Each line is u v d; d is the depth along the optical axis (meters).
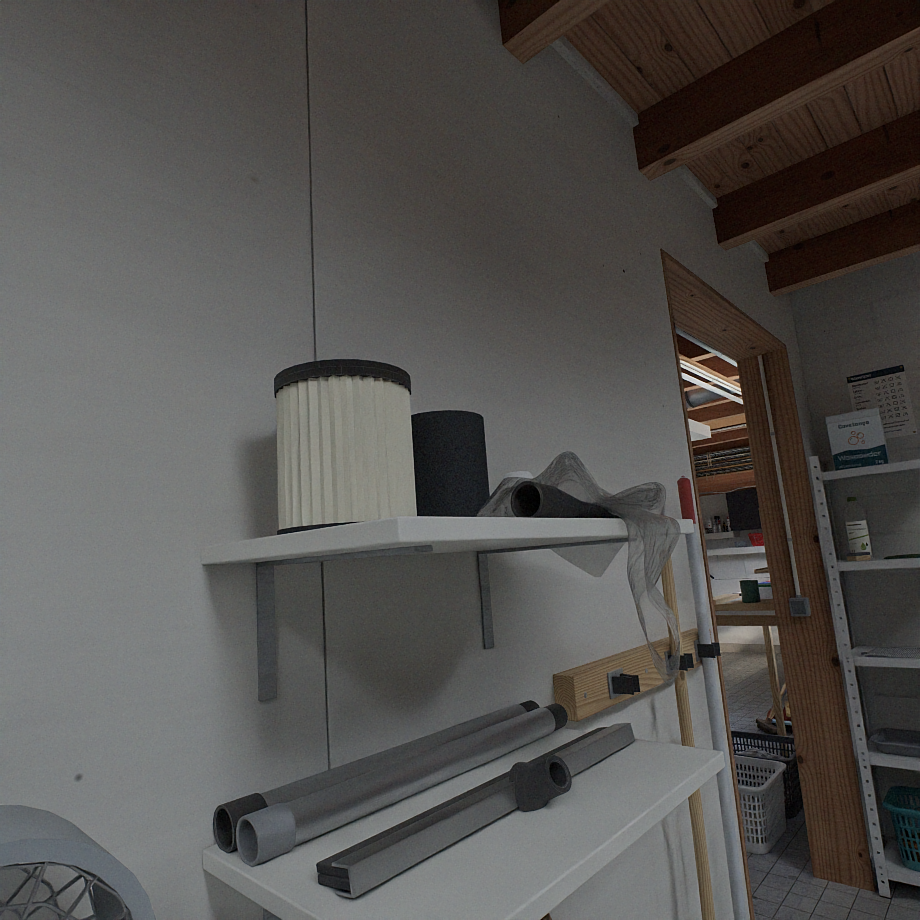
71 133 0.578
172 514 0.589
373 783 0.610
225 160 0.701
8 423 0.502
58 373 0.536
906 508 2.456
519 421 1.044
